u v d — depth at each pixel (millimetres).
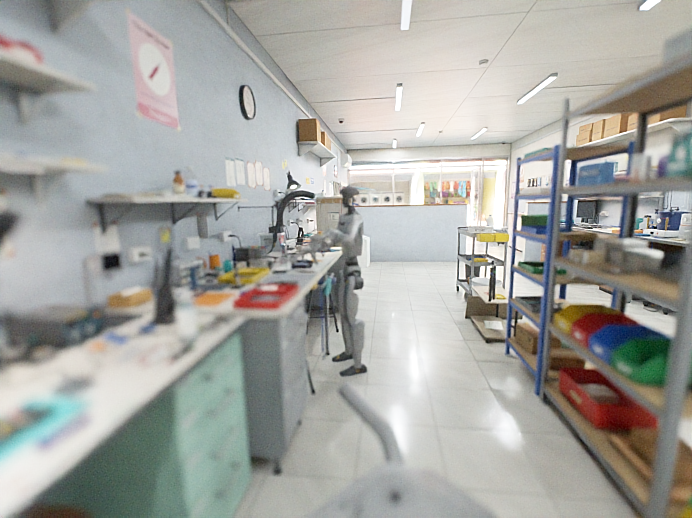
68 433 649
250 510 1364
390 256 6953
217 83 2483
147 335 1143
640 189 1240
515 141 9125
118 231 1575
